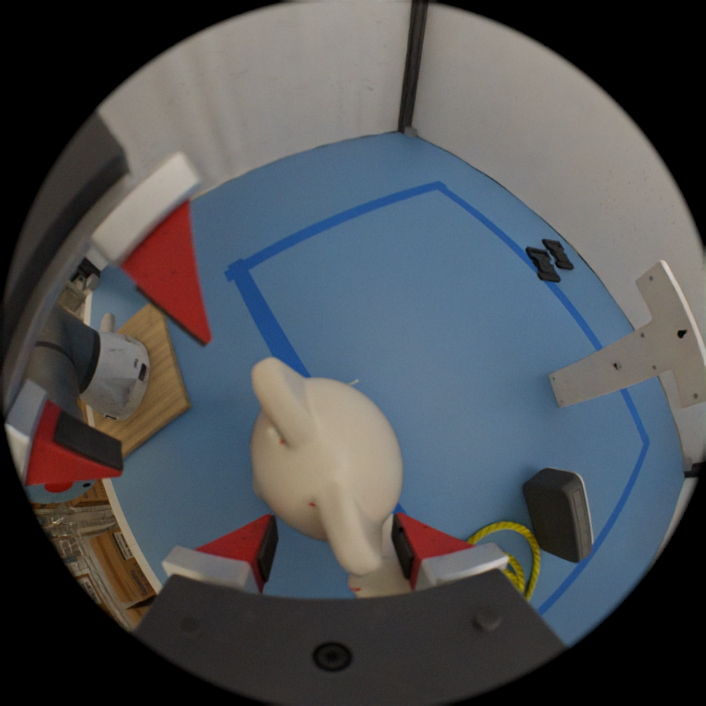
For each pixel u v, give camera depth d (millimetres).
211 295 316
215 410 259
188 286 52
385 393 271
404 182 424
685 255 132
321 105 387
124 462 222
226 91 244
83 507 419
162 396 247
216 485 227
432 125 475
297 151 478
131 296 321
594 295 343
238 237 360
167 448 237
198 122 272
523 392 273
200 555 50
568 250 384
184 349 285
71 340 136
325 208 384
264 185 421
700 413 157
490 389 274
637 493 199
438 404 267
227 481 230
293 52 222
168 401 245
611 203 244
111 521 524
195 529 204
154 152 260
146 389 249
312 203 390
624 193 203
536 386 275
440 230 370
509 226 390
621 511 193
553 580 171
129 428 228
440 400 269
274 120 370
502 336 300
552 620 136
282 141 432
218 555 55
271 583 187
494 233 377
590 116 152
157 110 189
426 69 330
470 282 331
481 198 420
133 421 232
